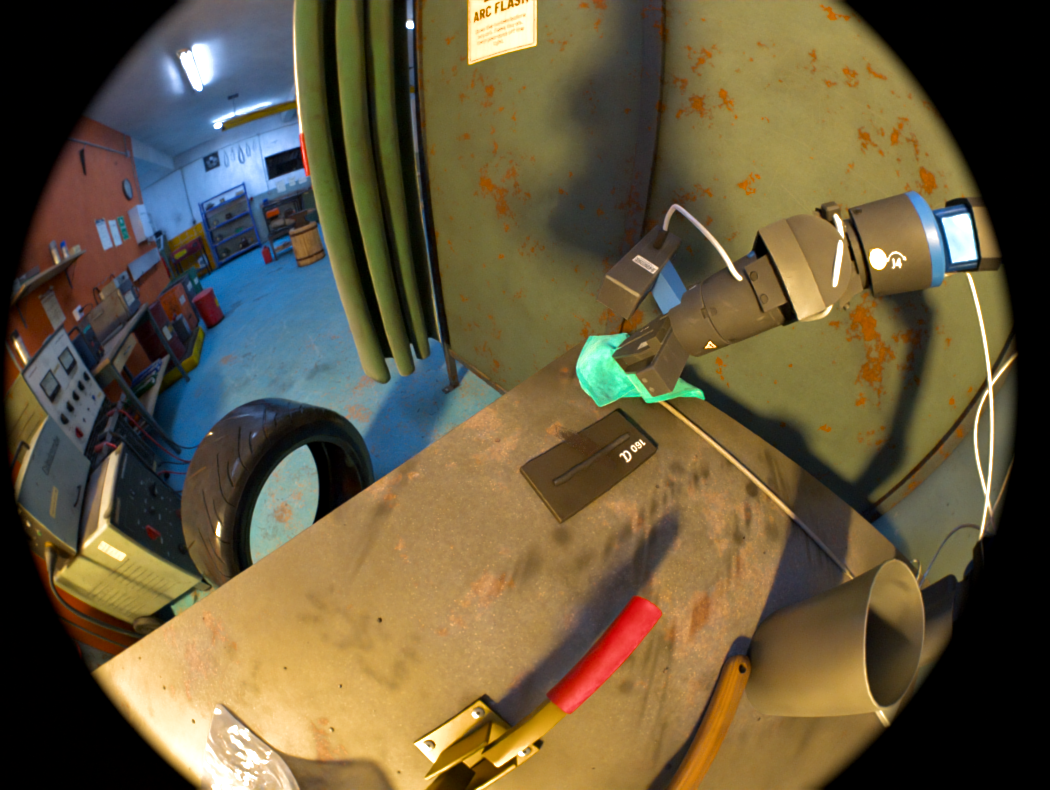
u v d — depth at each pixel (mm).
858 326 251
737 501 221
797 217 103
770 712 68
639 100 335
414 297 1035
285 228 3534
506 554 204
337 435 756
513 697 126
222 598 138
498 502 236
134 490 433
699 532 206
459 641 155
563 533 216
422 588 182
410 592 179
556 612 171
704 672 120
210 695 65
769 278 134
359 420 1379
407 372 1144
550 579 190
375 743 88
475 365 1267
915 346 163
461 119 620
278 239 5008
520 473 256
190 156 2516
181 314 1786
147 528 414
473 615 170
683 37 201
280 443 536
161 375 1171
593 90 374
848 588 74
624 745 90
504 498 239
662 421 296
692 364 552
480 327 1091
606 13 236
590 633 158
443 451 272
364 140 579
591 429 281
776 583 156
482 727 103
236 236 4446
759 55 144
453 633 159
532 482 241
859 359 265
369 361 1042
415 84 614
